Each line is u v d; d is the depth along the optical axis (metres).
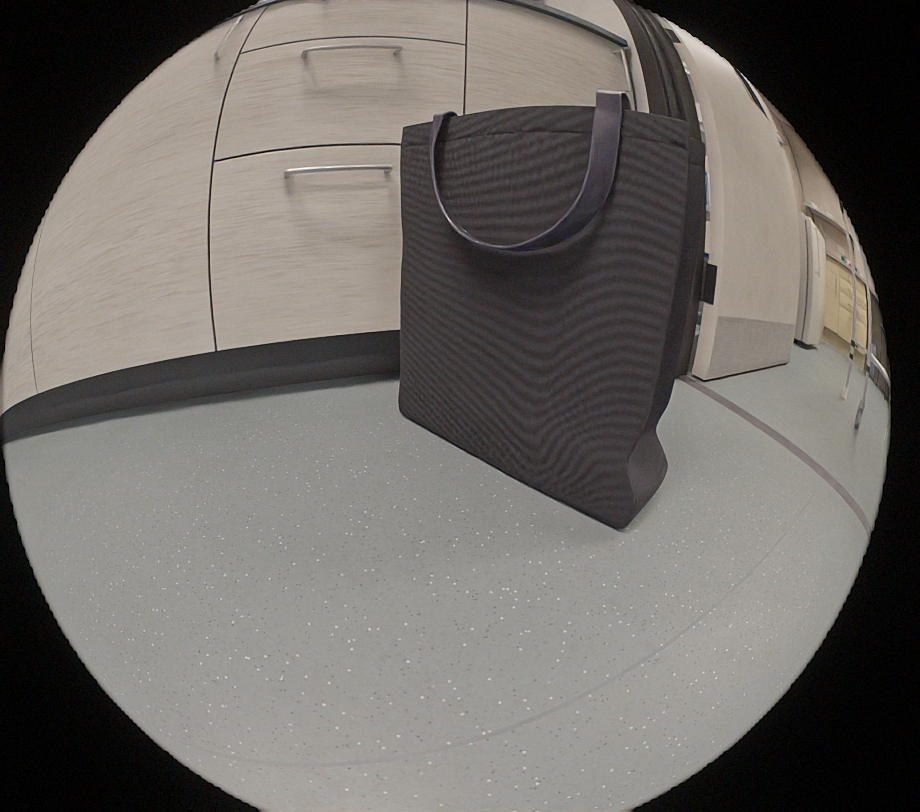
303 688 0.230
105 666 0.147
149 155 0.383
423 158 0.444
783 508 0.403
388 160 0.562
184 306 0.539
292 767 0.154
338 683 0.241
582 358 0.388
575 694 0.233
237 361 0.679
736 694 0.172
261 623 0.282
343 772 0.162
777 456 0.533
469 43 0.482
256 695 0.212
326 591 0.328
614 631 0.287
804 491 0.428
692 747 0.136
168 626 0.245
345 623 0.298
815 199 1.781
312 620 0.296
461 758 0.184
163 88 0.299
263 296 0.589
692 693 0.201
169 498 0.410
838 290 1.736
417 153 0.448
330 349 0.738
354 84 0.474
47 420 0.505
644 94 0.599
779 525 0.373
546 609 0.318
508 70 0.533
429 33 0.450
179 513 0.390
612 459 0.389
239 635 0.264
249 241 0.542
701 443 0.581
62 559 0.240
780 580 0.286
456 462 0.530
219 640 0.252
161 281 0.504
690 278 0.355
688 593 0.312
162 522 0.369
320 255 0.596
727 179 0.620
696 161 0.288
